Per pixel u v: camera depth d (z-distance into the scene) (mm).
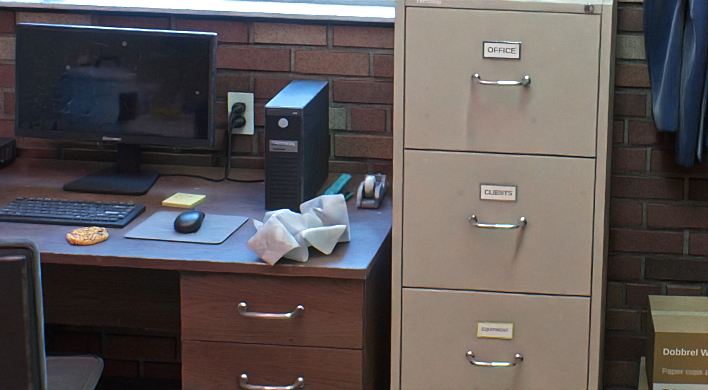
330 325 2841
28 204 3099
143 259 2820
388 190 3354
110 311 3423
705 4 3258
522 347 2887
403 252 2869
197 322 2857
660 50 3387
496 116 2810
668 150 3457
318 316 2839
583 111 2798
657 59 3393
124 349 3627
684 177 3470
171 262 2818
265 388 2822
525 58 2787
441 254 2865
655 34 3367
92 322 3431
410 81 2809
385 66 3462
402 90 2813
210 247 2894
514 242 2851
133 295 3413
